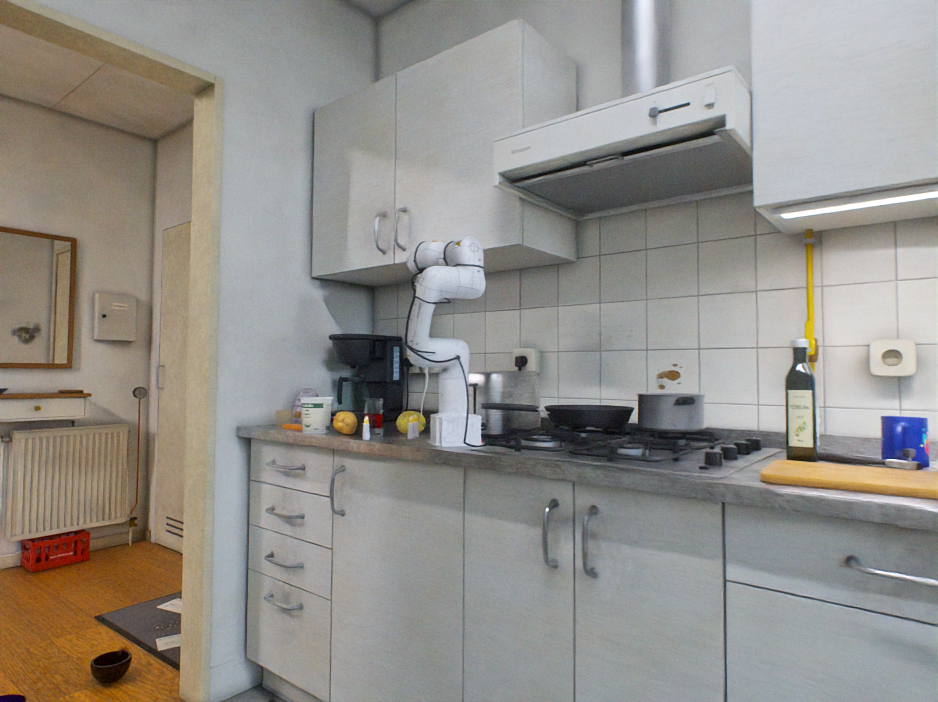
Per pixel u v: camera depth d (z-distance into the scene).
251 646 1.989
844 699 0.935
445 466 1.476
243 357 2.046
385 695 1.580
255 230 2.093
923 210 1.291
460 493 1.443
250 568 2.010
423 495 1.520
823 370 1.461
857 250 1.426
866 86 1.148
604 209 1.796
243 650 2.022
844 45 1.174
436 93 1.871
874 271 1.403
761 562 1.017
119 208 3.751
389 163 1.997
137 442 3.803
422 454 1.470
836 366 1.444
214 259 1.960
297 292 2.223
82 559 3.363
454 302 2.227
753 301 1.568
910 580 0.852
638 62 1.551
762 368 1.549
